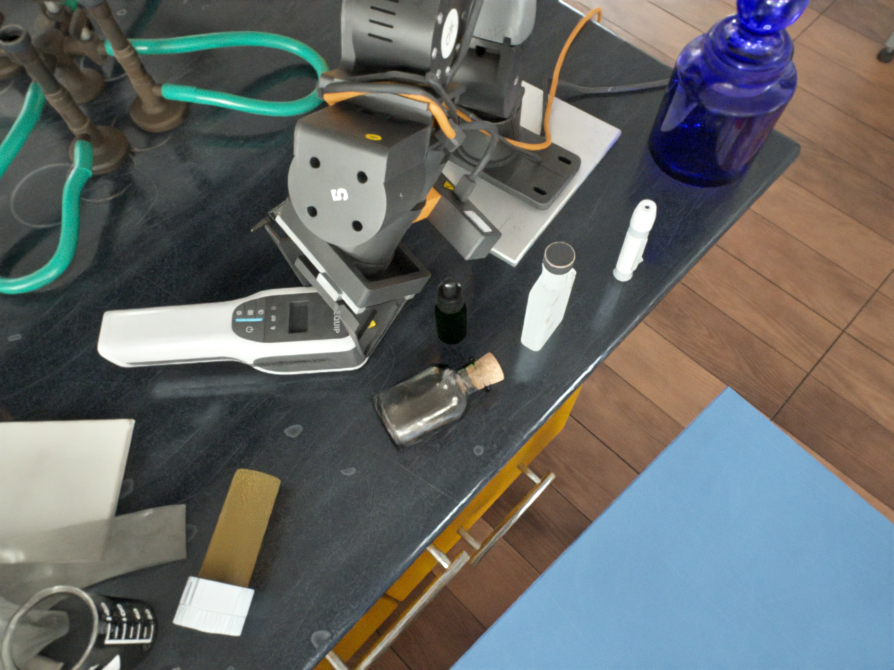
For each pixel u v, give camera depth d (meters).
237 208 0.653
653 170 0.666
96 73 0.728
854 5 1.931
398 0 0.349
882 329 1.480
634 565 0.530
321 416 0.558
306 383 0.571
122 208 0.655
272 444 0.548
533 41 0.749
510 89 0.547
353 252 0.446
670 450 0.571
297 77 0.730
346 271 0.441
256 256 0.629
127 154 0.681
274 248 0.632
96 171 0.669
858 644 0.504
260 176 0.670
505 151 0.637
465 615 1.235
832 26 1.896
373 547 0.510
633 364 1.451
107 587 0.501
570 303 0.601
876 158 1.689
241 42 0.705
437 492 0.528
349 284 0.442
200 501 0.528
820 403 1.406
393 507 0.524
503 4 0.496
